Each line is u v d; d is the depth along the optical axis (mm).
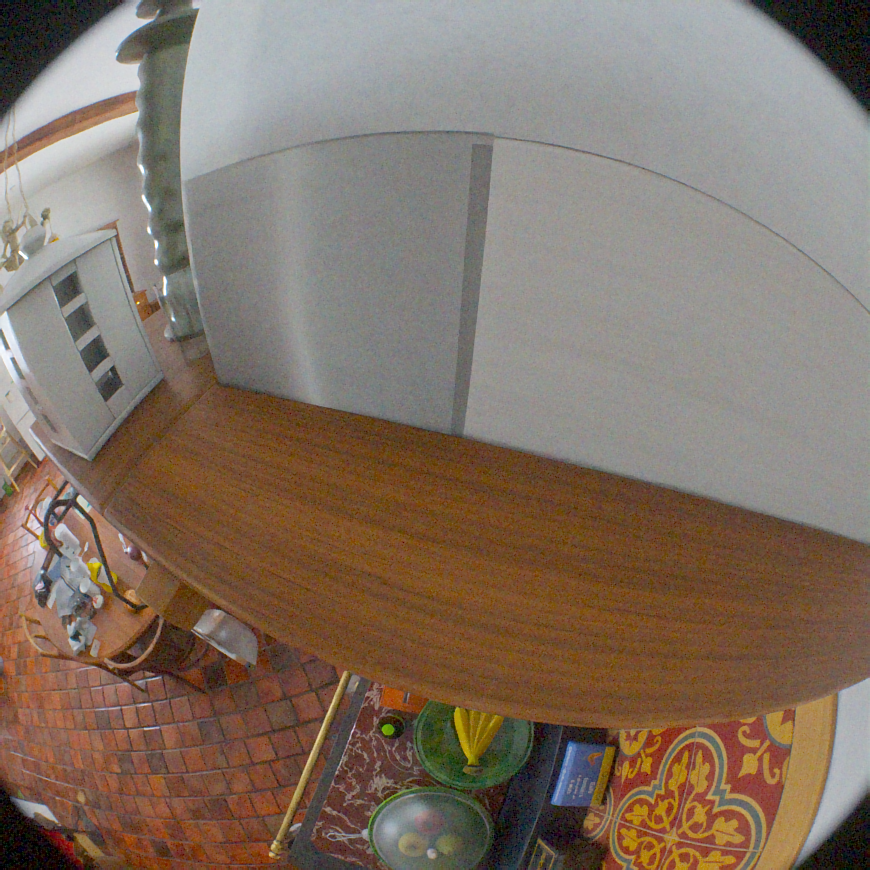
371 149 75
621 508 124
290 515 118
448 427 152
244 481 127
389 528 117
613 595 100
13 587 1220
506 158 70
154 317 258
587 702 76
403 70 53
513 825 456
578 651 88
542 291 97
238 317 138
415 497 126
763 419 94
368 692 819
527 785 534
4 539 1479
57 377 95
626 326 95
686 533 115
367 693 816
